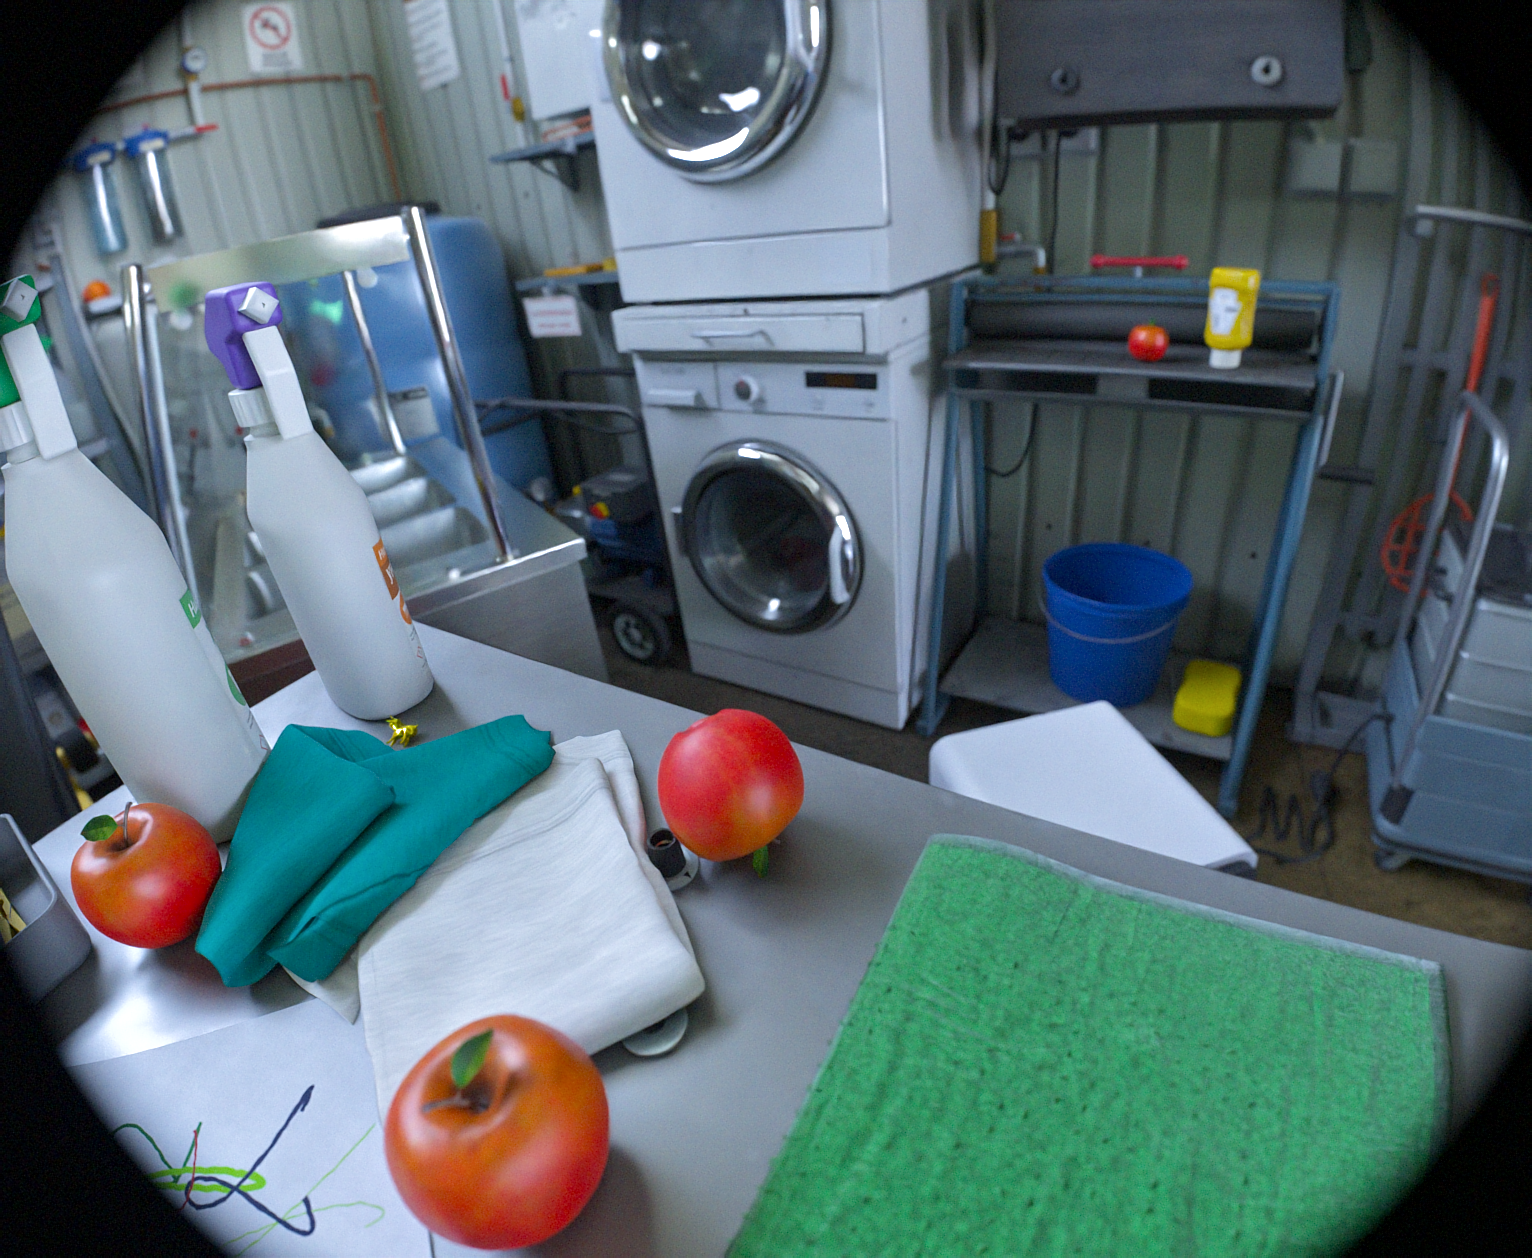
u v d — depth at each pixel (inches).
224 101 73.22
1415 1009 8.26
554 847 12.40
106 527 11.11
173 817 11.20
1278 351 44.94
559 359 95.19
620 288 84.78
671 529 68.80
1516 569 37.89
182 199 72.34
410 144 91.09
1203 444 60.78
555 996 9.65
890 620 60.41
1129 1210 7.01
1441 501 44.08
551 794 13.58
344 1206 7.70
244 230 79.17
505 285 85.57
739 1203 7.74
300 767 13.57
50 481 10.69
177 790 12.65
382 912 11.42
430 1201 6.30
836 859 12.11
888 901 11.28
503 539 41.37
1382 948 9.38
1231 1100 7.85
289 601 15.93
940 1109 8.24
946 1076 8.59
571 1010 9.38
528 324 95.14
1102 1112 7.98
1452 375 46.55
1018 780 41.02
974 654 68.40
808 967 10.42
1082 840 11.92
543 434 96.20
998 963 9.78
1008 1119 8.05
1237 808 54.32
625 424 94.51
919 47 45.27
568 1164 6.86
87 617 10.86
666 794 11.42
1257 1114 7.64
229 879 11.19
